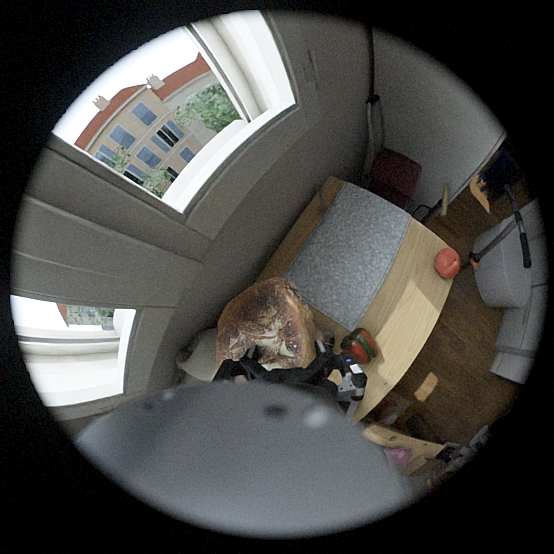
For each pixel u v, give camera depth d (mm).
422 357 792
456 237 824
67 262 51
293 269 430
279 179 325
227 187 184
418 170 460
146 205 111
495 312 533
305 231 443
